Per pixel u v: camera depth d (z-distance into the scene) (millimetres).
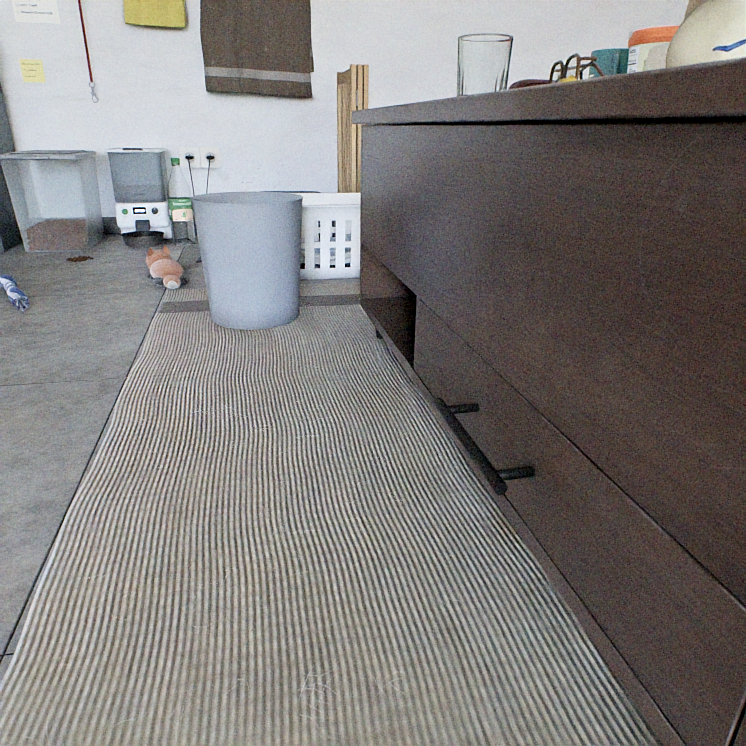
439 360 736
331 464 768
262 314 1259
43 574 574
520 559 602
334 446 811
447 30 2376
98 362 1104
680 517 329
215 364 1086
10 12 2064
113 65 2187
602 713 443
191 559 596
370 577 575
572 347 427
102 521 652
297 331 1267
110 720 434
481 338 596
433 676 472
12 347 1173
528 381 500
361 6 2280
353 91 2011
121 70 2198
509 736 426
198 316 1358
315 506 682
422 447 811
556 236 438
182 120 2304
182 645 497
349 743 420
